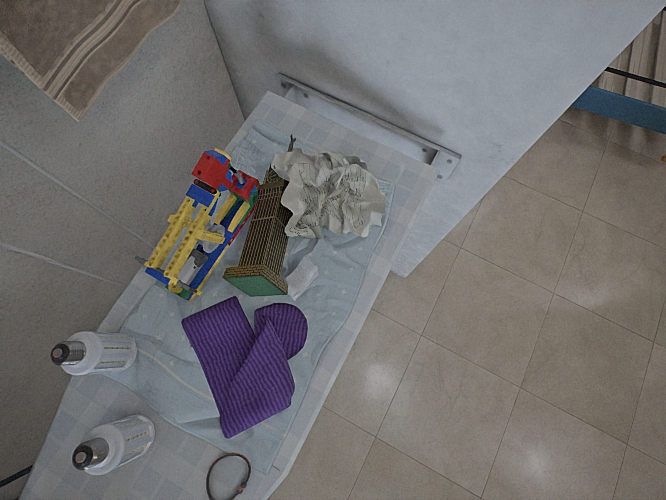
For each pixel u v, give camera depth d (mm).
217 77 760
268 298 520
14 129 449
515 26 413
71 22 383
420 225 969
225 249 532
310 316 513
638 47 1572
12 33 342
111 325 508
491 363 1360
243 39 662
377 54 543
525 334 1393
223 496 448
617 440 1288
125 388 484
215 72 747
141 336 503
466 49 467
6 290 544
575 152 1630
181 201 854
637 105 1447
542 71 443
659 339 1392
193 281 503
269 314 509
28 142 472
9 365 616
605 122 1678
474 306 1422
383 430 1290
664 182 1590
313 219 521
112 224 682
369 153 592
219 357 492
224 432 454
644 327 1405
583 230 1520
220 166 424
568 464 1264
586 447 1280
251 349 473
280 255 482
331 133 603
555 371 1354
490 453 1272
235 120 903
